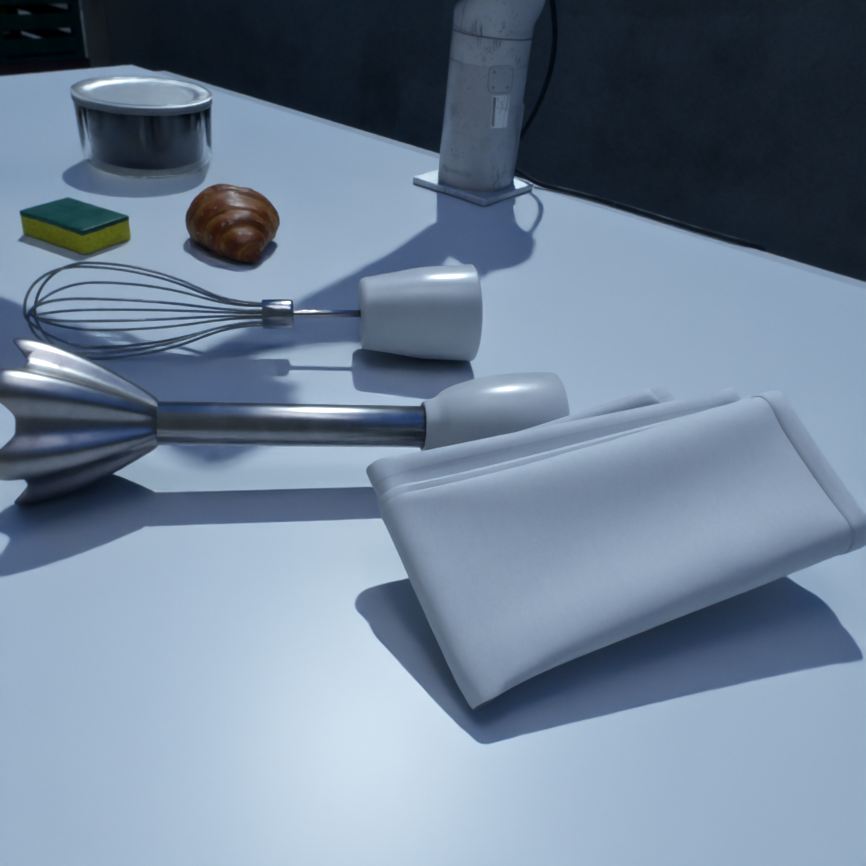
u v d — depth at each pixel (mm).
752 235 2741
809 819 348
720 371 688
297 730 360
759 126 2594
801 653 428
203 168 1007
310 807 331
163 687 372
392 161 1113
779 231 2685
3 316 646
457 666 373
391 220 917
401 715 372
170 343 593
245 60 3754
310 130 1206
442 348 622
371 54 3340
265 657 391
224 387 590
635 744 371
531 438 447
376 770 347
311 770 344
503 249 876
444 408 489
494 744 364
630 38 2718
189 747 348
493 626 379
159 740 349
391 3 3192
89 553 438
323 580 438
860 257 2574
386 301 606
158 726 355
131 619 403
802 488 437
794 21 2425
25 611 400
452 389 497
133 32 4119
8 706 356
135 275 732
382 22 3250
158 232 821
